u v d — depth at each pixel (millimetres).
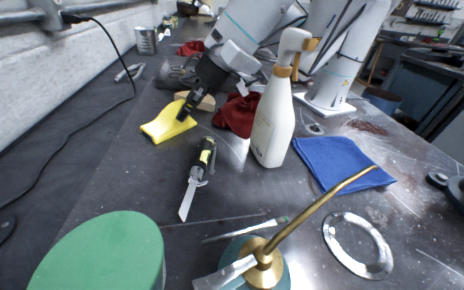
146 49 978
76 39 594
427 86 1843
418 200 401
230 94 623
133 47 1066
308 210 151
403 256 302
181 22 2100
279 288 169
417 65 1928
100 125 482
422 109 1884
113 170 370
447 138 1663
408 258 300
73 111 516
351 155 489
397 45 3506
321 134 565
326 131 583
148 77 763
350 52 572
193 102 406
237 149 465
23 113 418
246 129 538
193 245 278
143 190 342
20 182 330
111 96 606
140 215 222
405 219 358
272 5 325
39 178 340
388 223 347
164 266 218
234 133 517
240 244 196
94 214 297
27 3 427
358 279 268
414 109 1955
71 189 330
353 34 546
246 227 309
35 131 436
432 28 3910
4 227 265
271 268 164
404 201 394
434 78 1787
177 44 1252
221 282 140
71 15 466
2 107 374
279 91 351
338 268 276
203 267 258
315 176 414
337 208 360
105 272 176
